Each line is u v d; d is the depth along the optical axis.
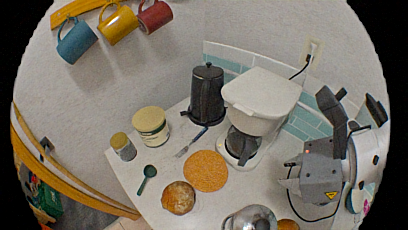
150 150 0.474
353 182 0.094
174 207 0.299
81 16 0.181
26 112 0.146
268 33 0.375
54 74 0.204
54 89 0.221
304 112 0.428
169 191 0.319
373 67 0.121
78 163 0.377
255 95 0.275
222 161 0.405
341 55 0.224
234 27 0.447
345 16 0.124
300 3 0.226
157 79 0.513
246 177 0.401
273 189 0.365
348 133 0.139
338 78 0.272
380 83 0.110
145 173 0.392
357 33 0.121
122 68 0.377
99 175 0.486
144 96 0.507
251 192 0.365
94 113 0.369
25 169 0.657
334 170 0.113
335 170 0.111
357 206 0.190
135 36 0.349
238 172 0.415
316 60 0.303
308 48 0.301
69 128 0.308
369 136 0.078
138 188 0.370
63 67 0.220
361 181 0.072
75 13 0.153
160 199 0.323
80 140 0.359
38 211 0.376
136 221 0.942
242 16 0.395
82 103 0.319
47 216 0.509
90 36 0.197
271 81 0.328
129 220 0.938
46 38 0.124
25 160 0.144
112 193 0.601
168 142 0.502
